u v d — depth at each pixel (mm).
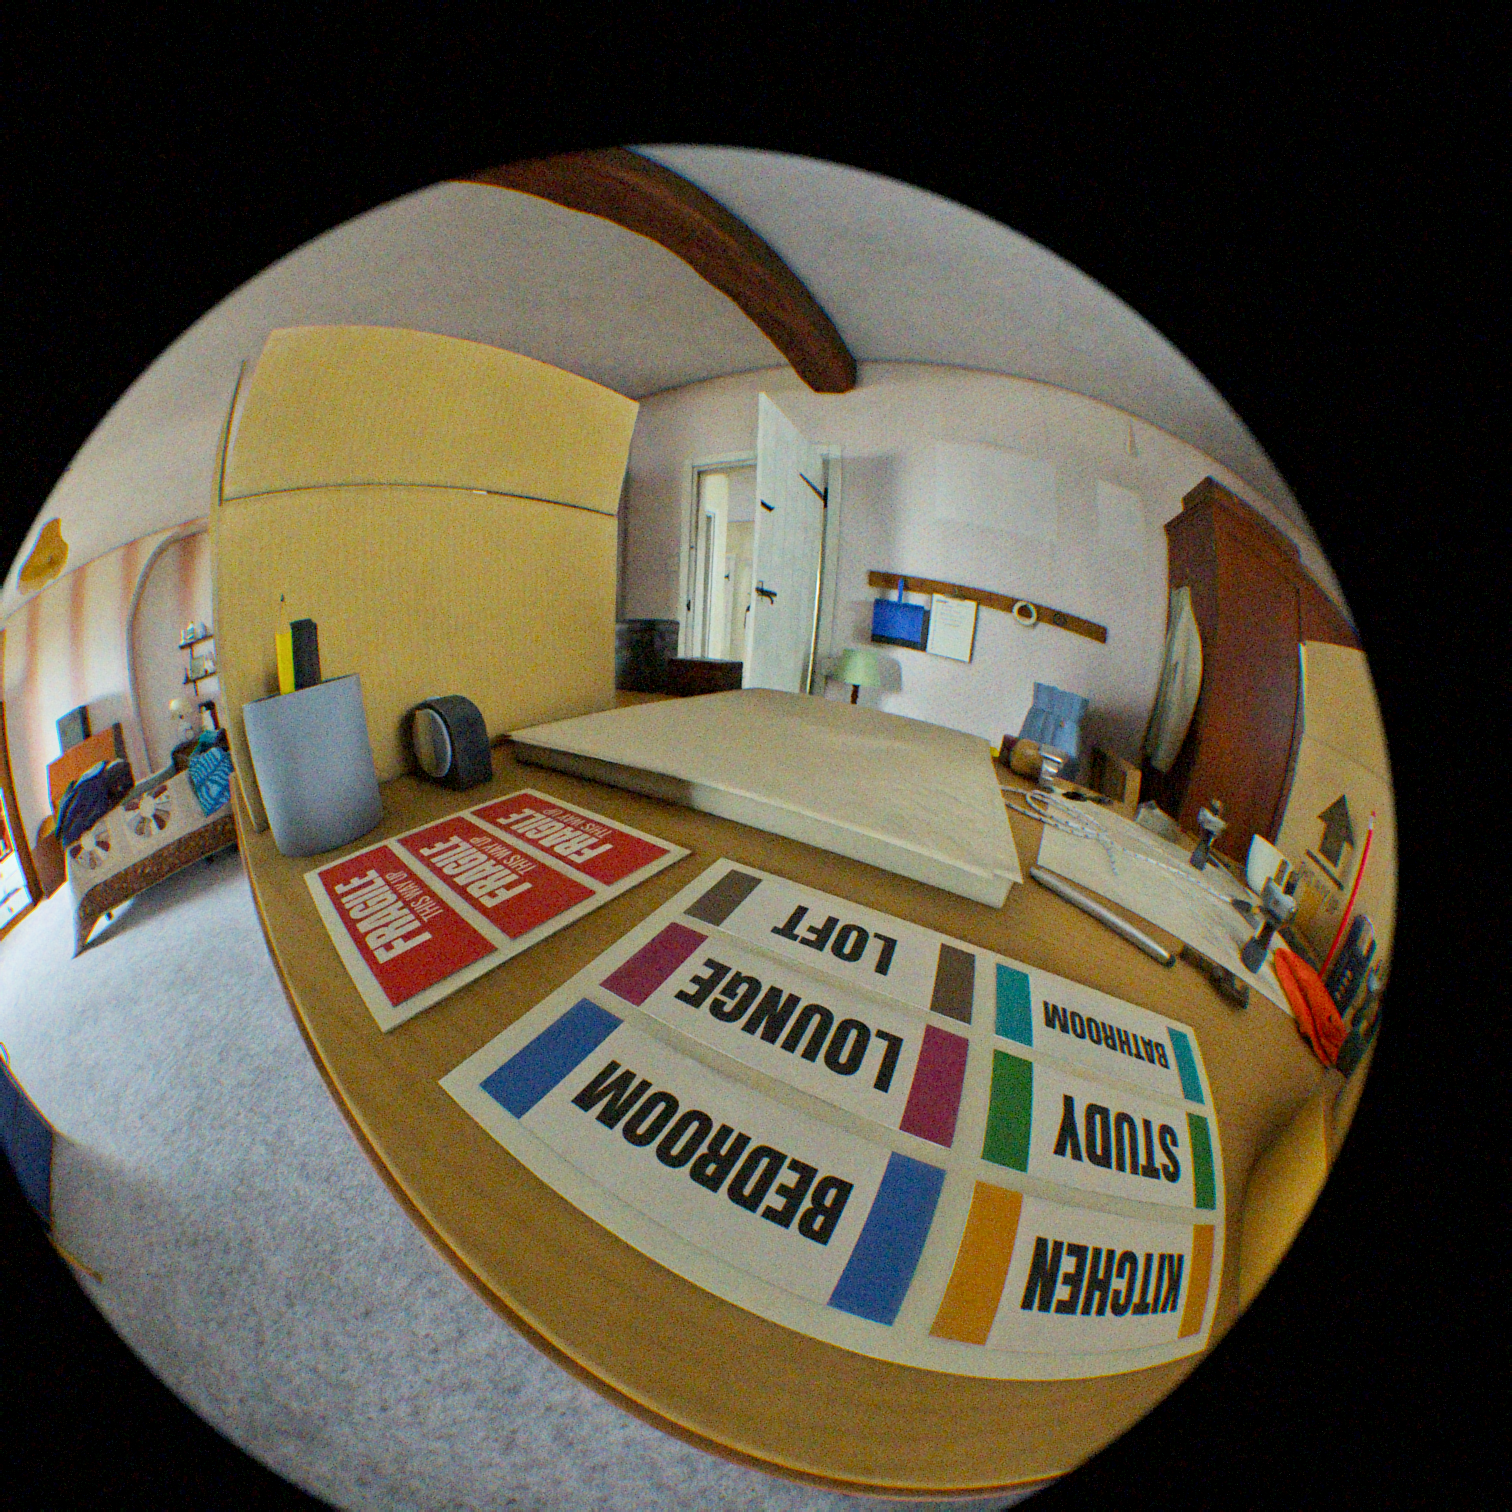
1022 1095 100
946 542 1460
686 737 361
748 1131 100
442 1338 377
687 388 1658
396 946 154
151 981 848
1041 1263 53
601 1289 65
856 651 1770
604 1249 74
